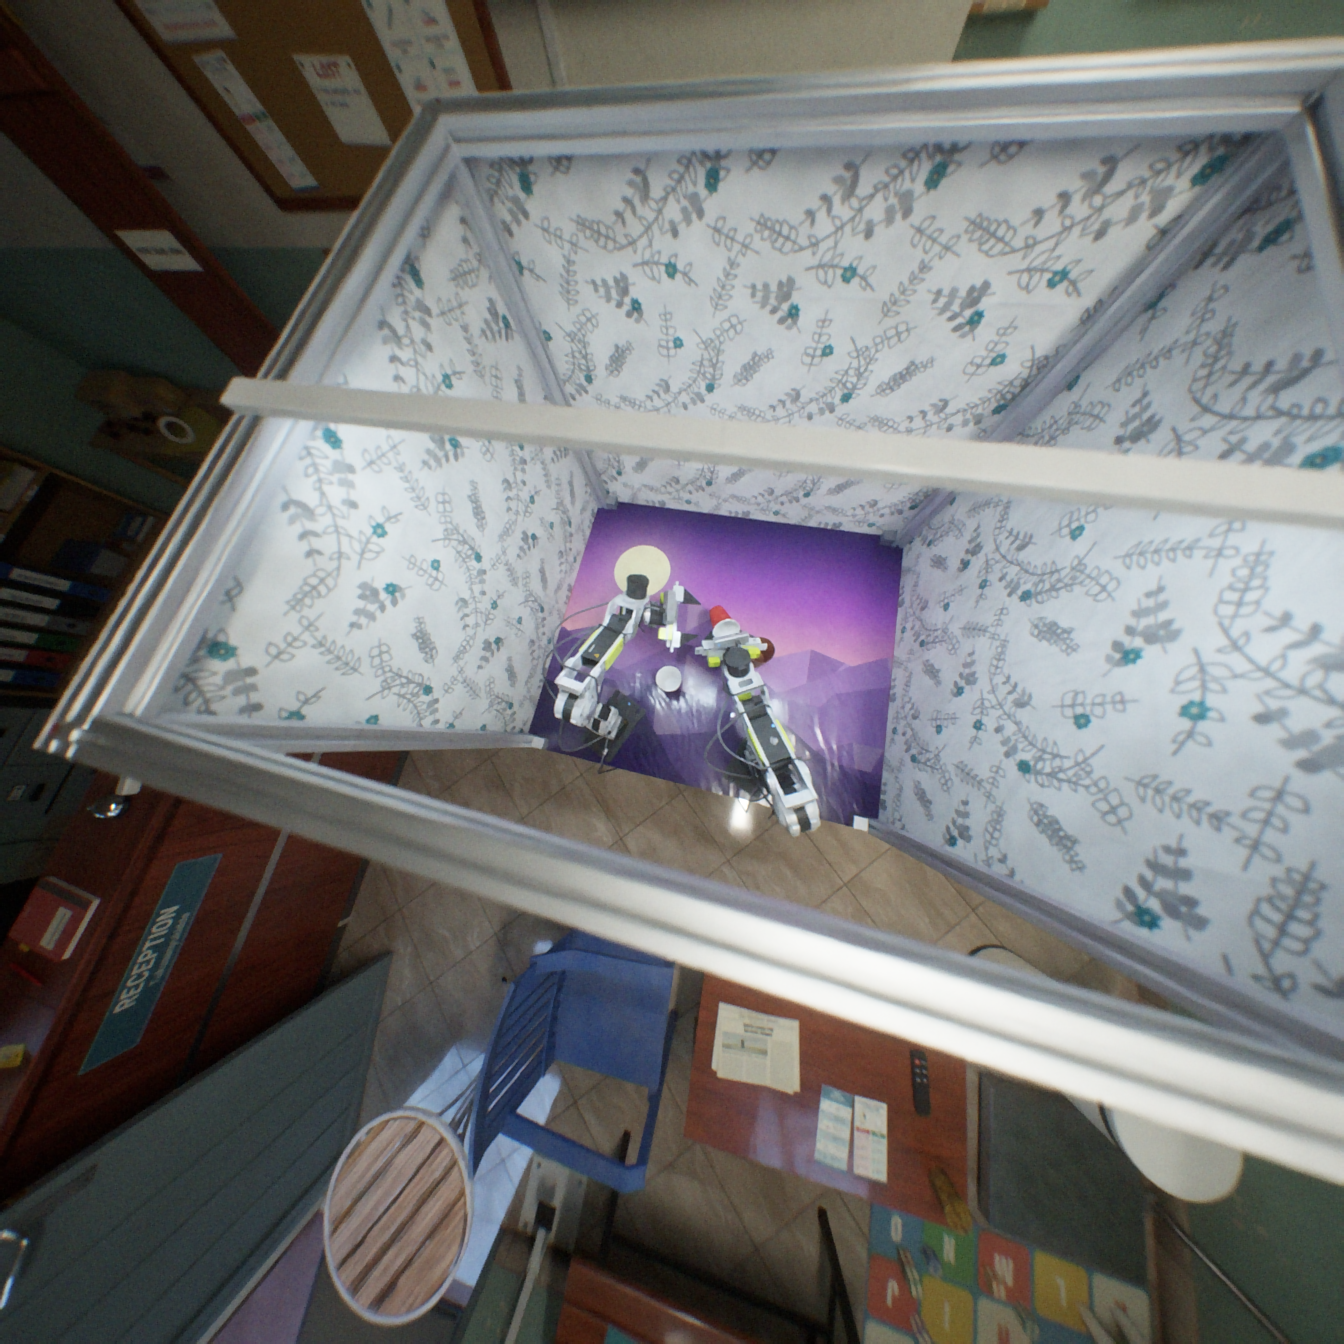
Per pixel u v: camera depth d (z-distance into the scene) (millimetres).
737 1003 1249
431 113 512
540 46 722
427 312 581
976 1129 1429
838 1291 1207
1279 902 311
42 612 1856
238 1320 1532
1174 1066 190
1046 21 1248
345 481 513
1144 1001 1450
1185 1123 184
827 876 1696
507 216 626
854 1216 1406
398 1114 1021
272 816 278
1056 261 535
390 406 351
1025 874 545
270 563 449
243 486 385
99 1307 950
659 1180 1495
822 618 1167
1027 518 682
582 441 320
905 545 1177
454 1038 1700
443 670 764
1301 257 378
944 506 983
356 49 765
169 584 349
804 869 1714
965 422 790
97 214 932
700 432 303
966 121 421
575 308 744
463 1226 948
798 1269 1387
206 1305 1161
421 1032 1721
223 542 385
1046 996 210
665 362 810
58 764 1851
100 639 340
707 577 1246
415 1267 935
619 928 234
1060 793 517
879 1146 1119
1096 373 596
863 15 627
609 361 837
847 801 1028
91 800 1094
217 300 1062
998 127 420
